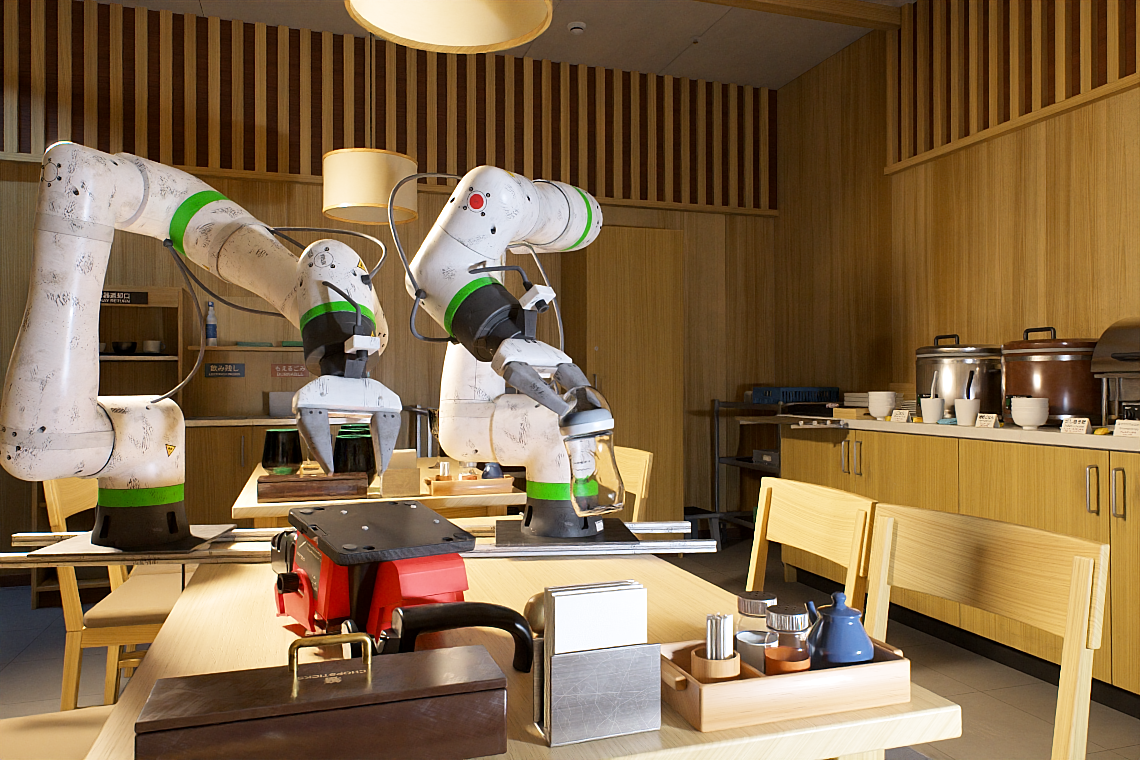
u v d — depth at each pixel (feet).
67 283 4.045
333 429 13.486
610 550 4.680
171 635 3.200
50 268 4.014
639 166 16.942
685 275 17.499
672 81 17.194
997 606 4.158
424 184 15.553
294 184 15.039
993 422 9.597
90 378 4.179
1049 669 9.122
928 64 13.620
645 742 2.234
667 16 14.445
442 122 15.764
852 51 15.595
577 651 2.255
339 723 2.033
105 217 4.124
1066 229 11.218
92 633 6.902
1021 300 11.914
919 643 10.506
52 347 4.030
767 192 17.882
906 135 13.956
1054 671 9.061
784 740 2.296
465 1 4.494
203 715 1.938
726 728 2.314
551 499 4.792
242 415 14.663
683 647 2.684
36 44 13.586
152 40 14.207
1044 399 9.126
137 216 4.324
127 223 4.346
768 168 18.001
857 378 15.429
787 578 13.731
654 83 17.065
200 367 14.456
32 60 13.566
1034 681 9.177
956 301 13.095
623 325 15.293
